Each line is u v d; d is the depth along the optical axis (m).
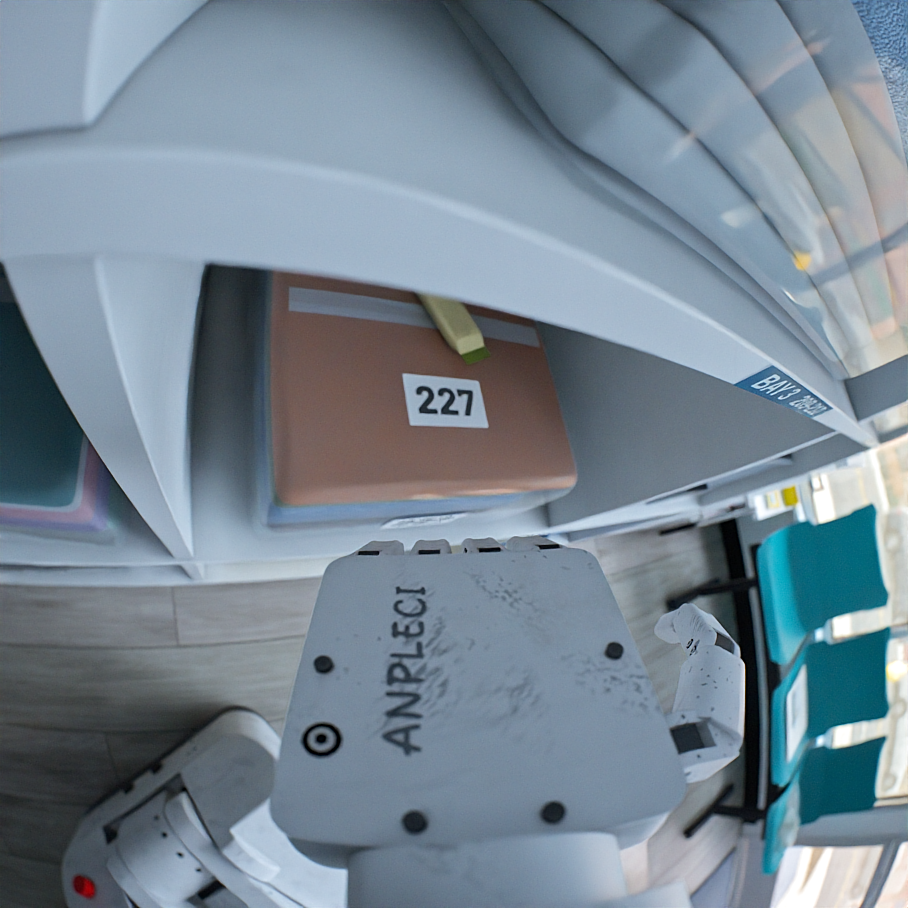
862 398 0.254
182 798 0.398
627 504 0.488
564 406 0.577
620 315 0.077
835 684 1.135
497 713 0.079
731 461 0.374
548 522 0.604
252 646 0.797
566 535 1.189
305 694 0.082
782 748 0.995
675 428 0.432
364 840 0.054
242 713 0.639
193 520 0.377
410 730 0.075
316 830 0.055
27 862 0.279
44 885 0.270
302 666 0.089
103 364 0.066
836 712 1.091
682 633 0.136
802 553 1.342
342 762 0.068
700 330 0.085
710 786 1.366
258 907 0.314
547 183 0.063
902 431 0.462
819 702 1.162
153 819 0.356
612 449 0.508
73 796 0.457
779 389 0.132
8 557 0.258
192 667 0.718
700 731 0.081
